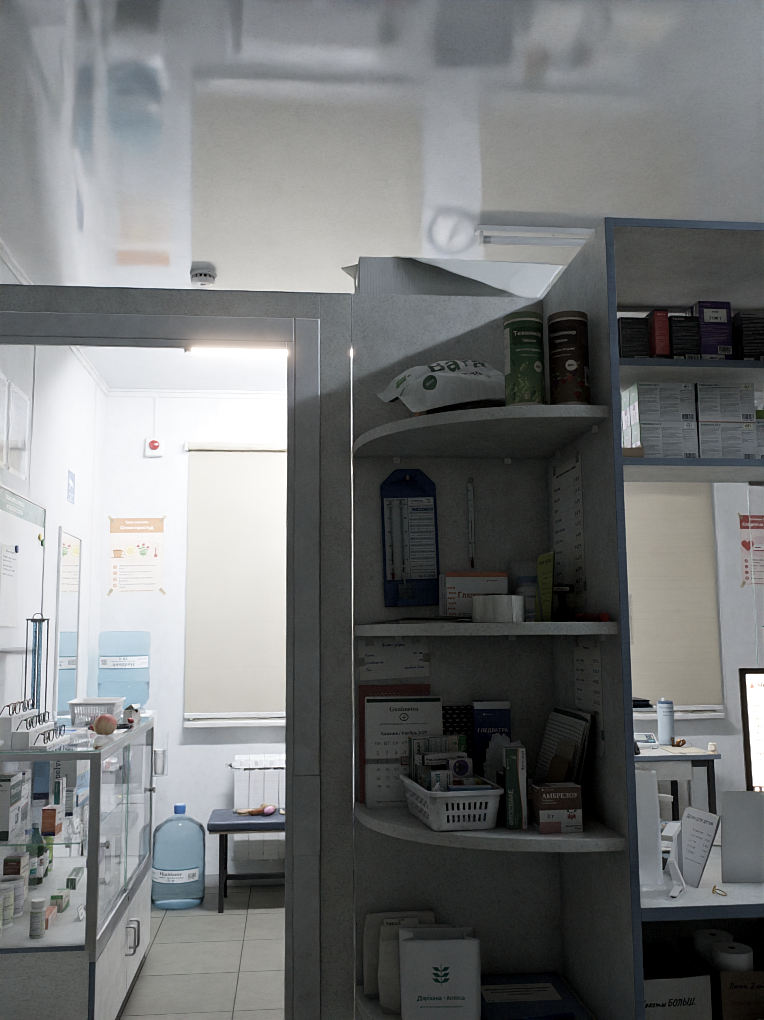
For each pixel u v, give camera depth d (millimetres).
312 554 1999
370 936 1860
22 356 3683
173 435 5396
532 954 1948
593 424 1737
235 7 2118
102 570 5266
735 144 2732
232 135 2661
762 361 1951
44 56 2292
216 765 5196
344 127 2624
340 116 2568
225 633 5271
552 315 1764
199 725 5165
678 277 1963
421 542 2023
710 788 4739
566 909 1927
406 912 1891
